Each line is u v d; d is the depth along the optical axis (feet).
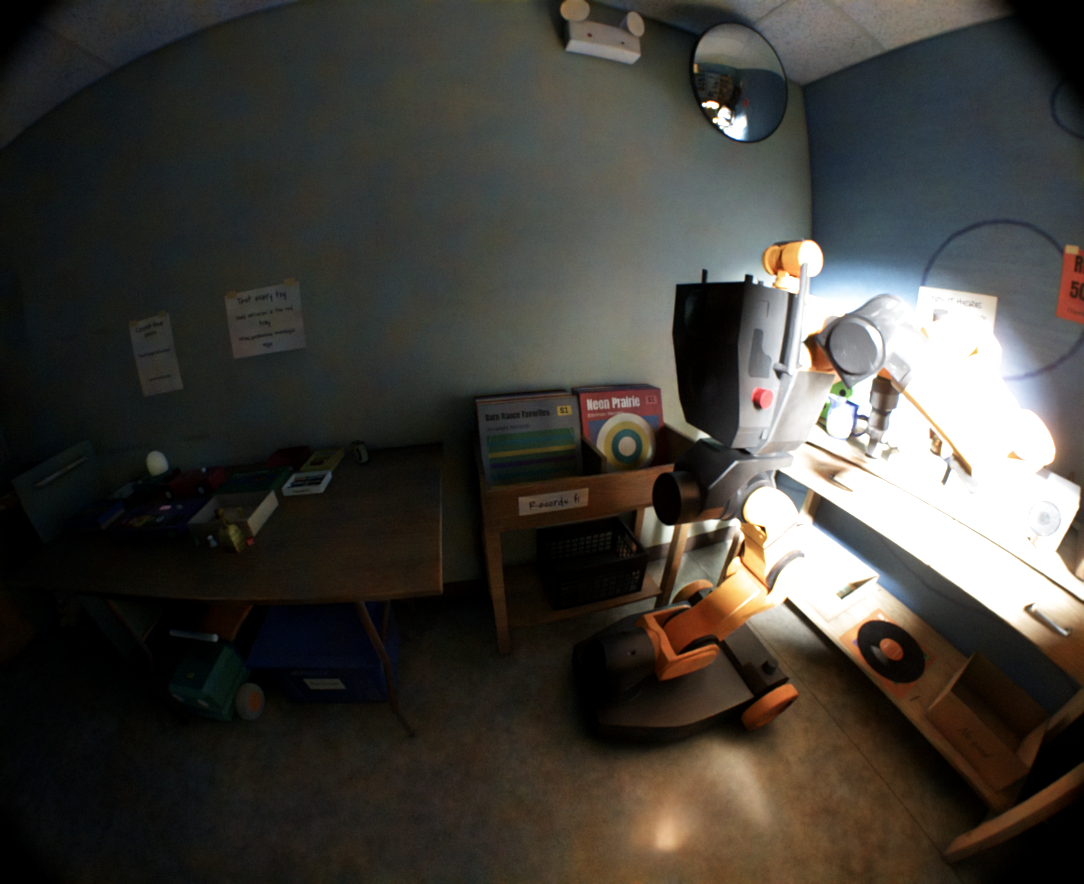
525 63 2.429
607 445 3.799
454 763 2.596
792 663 3.208
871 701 2.369
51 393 2.291
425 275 3.196
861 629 2.757
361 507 2.616
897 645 2.385
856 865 0.942
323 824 1.811
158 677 2.713
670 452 3.883
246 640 3.112
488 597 4.835
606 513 3.330
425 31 2.071
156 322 2.582
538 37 2.297
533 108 2.678
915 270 2.432
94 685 2.148
